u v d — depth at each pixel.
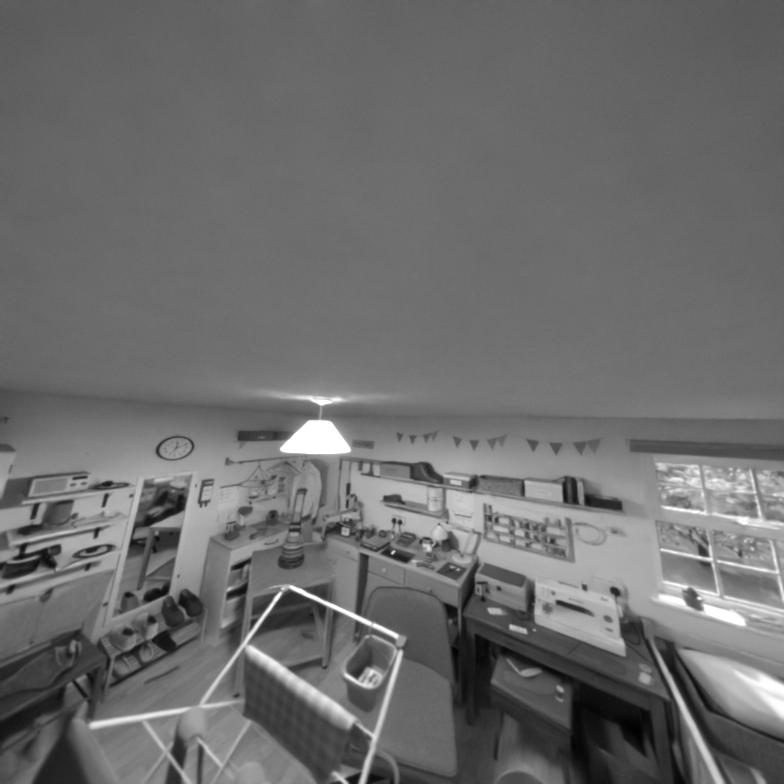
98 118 0.103
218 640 2.020
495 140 0.106
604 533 1.754
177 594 2.134
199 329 0.342
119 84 0.093
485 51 0.081
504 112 0.097
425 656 1.416
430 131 0.104
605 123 0.099
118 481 1.883
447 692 1.263
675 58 0.081
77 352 0.491
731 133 0.101
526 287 0.214
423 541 2.166
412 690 1.260
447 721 1.137
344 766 1.302
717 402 0.860
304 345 0.395
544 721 1.267
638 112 0.095
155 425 2.079
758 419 1.506
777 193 0.125
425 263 0.187
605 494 1.791
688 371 0.468
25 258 0.199
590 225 0.148
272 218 0.151
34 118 0.104
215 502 2.415
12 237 0.175
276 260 0.190
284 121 0.102
